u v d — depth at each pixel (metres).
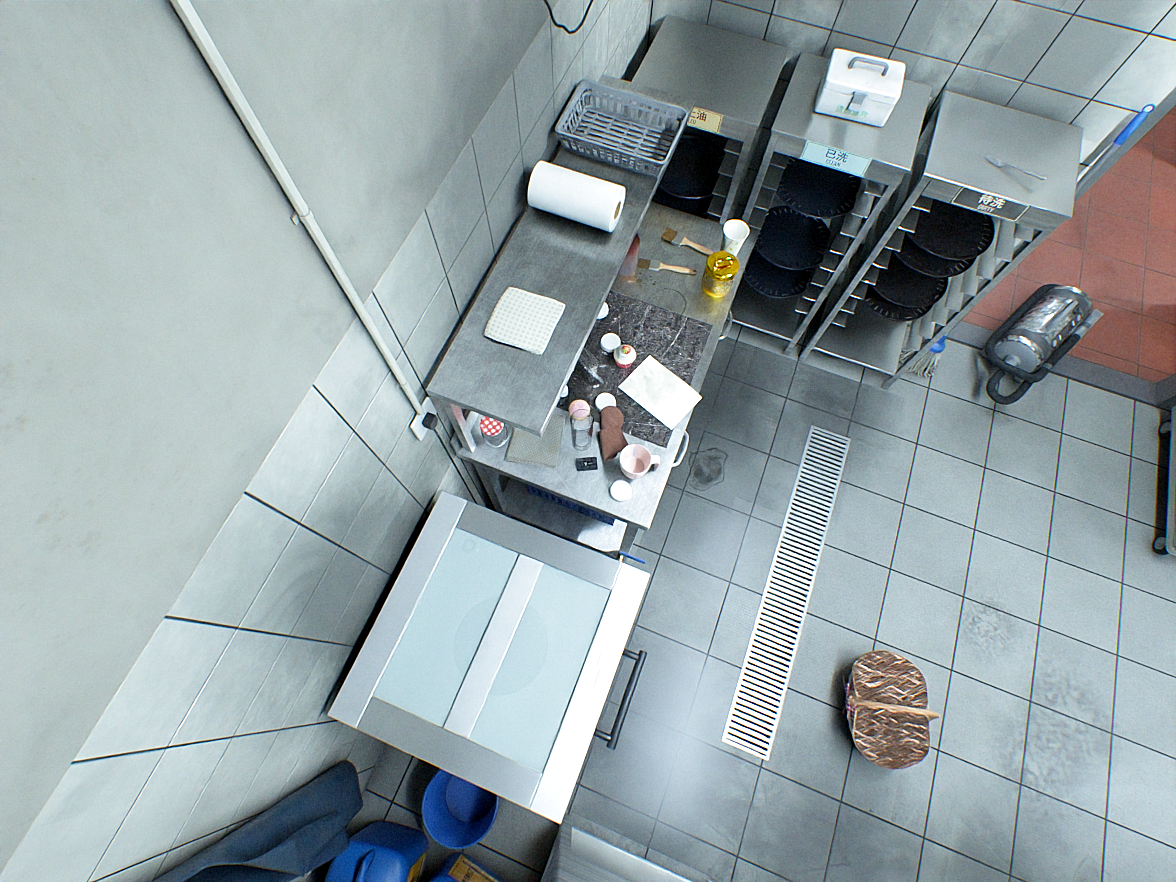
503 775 1.435
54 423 0.609
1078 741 2.264
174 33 0.583
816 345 2.729
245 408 0.867
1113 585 2.480
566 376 1.383
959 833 2.151
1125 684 2.340
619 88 1.726
